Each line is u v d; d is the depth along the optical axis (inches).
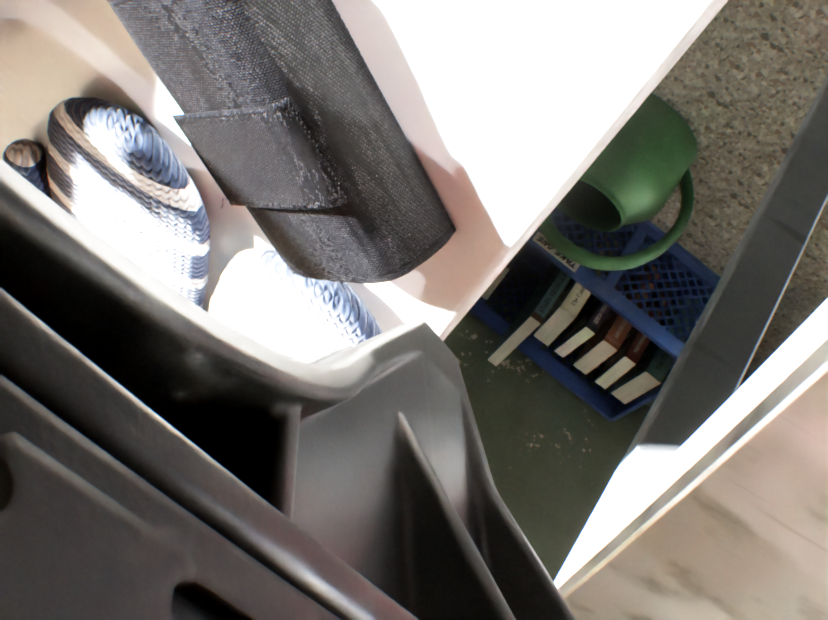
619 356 67.21
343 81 11.65
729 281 22.94
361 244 12.82
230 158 12.72
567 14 9.72
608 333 65.80
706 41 53.29
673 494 12.91
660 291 64.66
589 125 10.69
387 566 3.93
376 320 16.85
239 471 2.70
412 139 12.62
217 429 2.82
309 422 3.84
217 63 11.45
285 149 11.86
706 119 57.33
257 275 16.50
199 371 2.32
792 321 65.78
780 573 12.51
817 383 9.40
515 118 11.27
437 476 4.44
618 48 9.68
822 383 9.36
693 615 14.95
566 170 11.45
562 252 54.87
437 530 4.15
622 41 9.59
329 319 16.07
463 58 11.01
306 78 11.39
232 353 2.32
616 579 15.55
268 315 17.19
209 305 20.55
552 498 70.66
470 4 10.34
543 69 10.46
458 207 13.15
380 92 12.12
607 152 55.46
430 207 12.95
